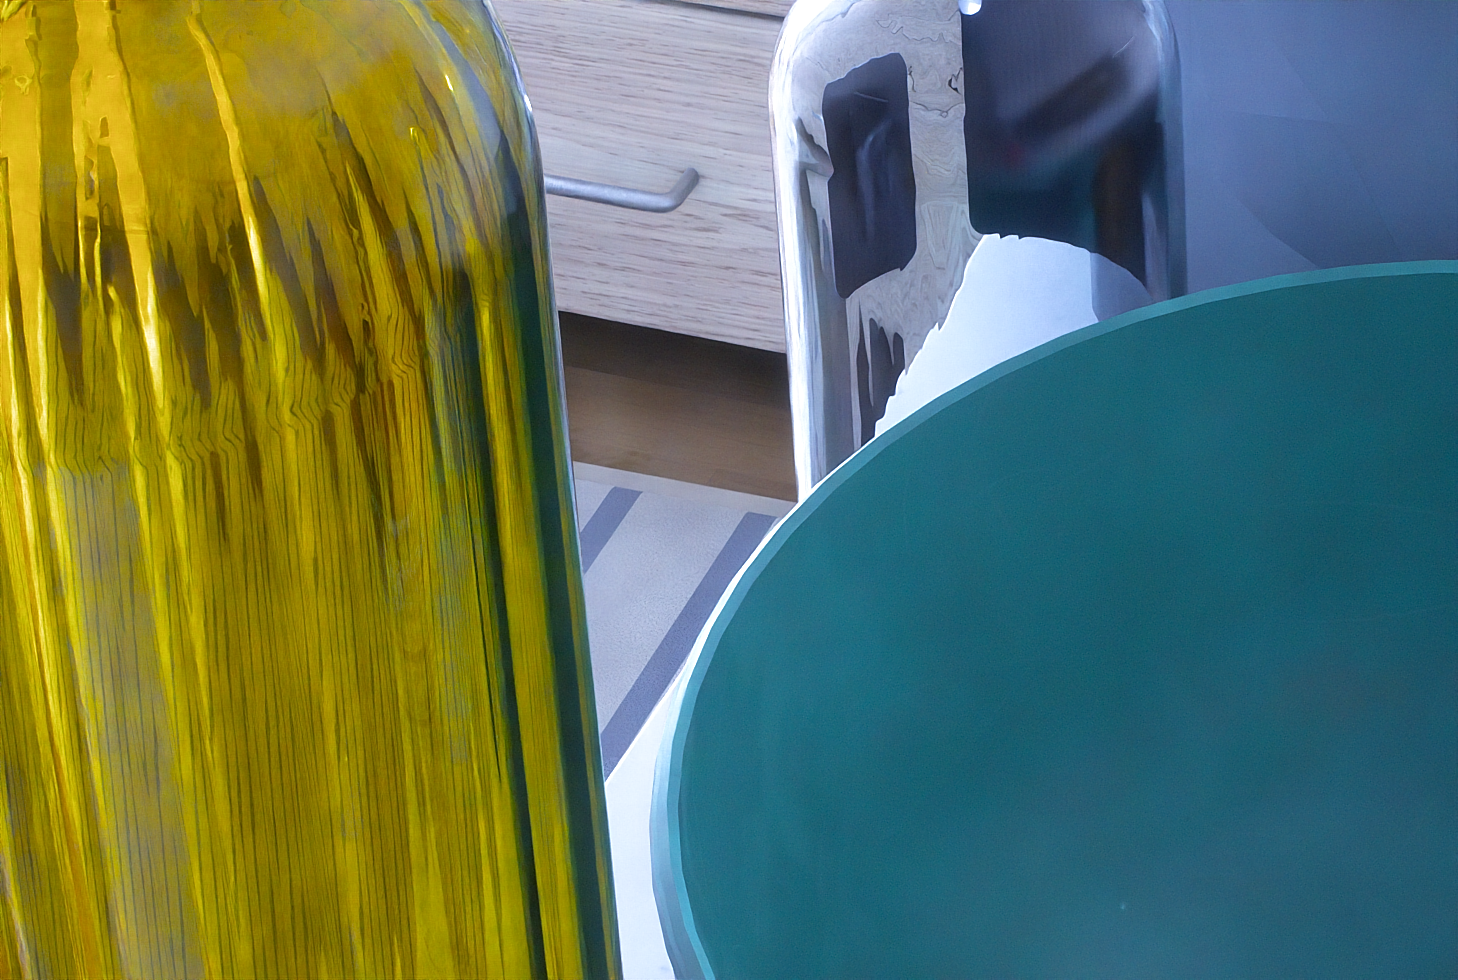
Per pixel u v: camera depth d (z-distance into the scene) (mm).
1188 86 763
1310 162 756
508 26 2619
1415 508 651
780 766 604
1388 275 640
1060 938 640
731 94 2565
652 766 720
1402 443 649
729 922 582
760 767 598
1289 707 657
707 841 577
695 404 2659
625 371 2697
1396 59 740
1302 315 643
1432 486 650
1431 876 649
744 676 595
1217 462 648
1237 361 644
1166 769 653
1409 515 652
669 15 2562
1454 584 654
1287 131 755
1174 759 654
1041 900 641
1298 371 646
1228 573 653
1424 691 656
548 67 2618
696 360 2698
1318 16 745
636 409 2661
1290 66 751
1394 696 657
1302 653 657
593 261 2664
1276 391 646
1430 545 653
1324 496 651
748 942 589
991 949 635
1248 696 656
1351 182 753
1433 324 643
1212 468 648
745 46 2546
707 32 2554
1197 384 644
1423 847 651
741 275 2616
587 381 2692
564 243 2668
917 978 626
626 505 2568
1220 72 758
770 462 2600
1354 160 751
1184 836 651
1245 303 640
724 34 2549
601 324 2743
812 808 611
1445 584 654
